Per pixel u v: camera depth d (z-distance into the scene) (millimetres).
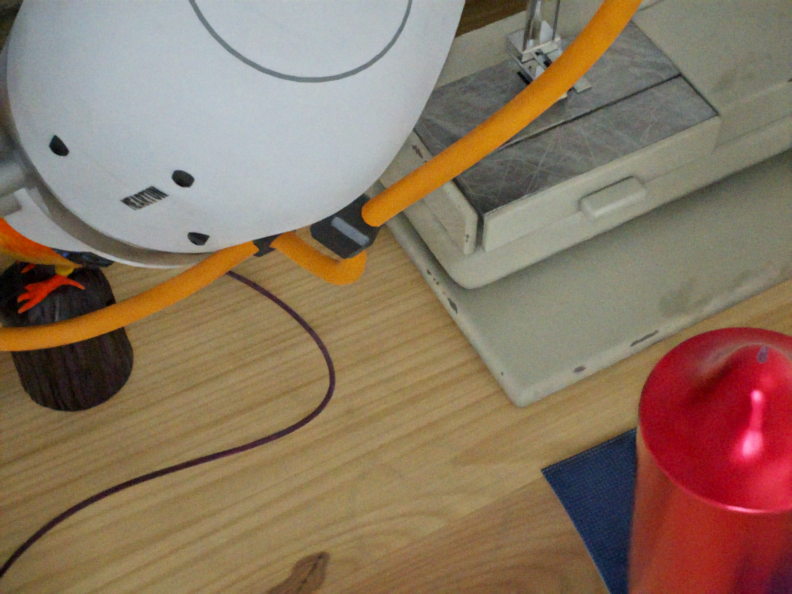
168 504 489
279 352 529
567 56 225
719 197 560
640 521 400
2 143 307
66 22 228
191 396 517
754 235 548
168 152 235
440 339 533
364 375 523
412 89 242
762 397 344
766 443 349
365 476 496
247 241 295
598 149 494
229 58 223
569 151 493
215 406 514
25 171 296
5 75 291
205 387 519
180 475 496
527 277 534
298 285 549
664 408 367
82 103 236
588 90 499
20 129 285
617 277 535
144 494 491
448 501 490
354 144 236
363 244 266
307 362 526
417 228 525
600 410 514
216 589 469
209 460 498
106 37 224
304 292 547
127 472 497
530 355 512
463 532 483
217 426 509
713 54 524
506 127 239
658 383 374
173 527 483
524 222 486
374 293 547
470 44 527
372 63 232
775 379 344
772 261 540
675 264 539
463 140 247
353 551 478
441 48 250
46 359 485
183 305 542
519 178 485
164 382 520
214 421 510
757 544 364
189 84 224
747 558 371
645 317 523
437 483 495
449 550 479
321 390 519
